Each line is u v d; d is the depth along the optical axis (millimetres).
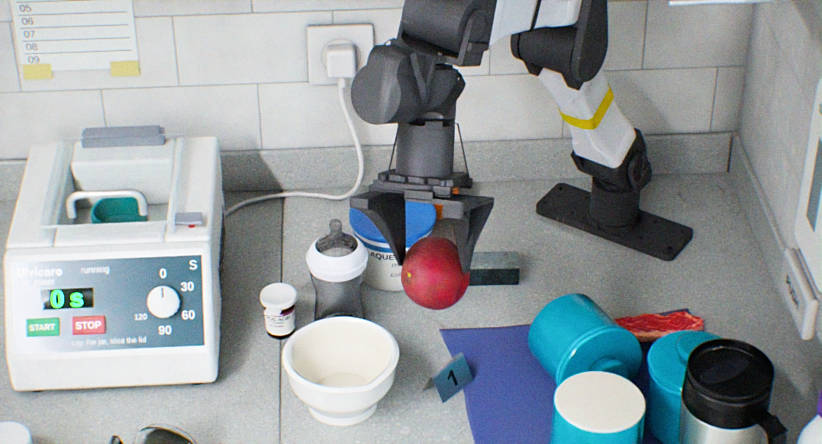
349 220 1917
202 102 2037
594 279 1953
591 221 2025
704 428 1545
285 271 1968
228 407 1764
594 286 1941
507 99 2065
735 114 2102
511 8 1580
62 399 1775
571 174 2131
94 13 1954
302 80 2029
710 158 2131
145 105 2034
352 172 2105
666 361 1684
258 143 2078
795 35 1833
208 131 2063
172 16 1965
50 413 1756
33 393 1784
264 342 1856
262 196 2090
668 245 1993
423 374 1808
